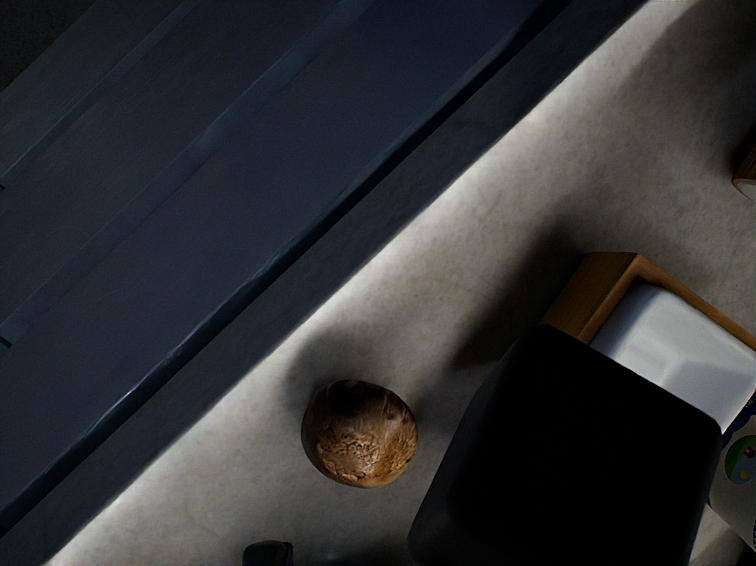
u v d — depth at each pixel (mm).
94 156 648
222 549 367
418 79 420
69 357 464
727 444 421
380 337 349
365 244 338
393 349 354
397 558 408
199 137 548
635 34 331
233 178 477
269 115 500
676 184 371
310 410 335
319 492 373
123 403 406
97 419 406
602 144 348
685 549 83
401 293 344
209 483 350
